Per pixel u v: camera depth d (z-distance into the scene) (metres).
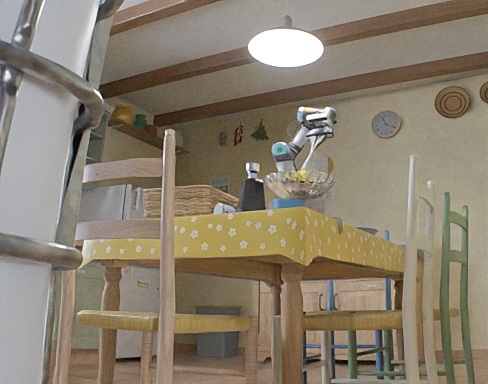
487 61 3.876
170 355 1.034
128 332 3.418
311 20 3.460
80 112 0.727
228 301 4.474
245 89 4.524
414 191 1.388
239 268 2.258
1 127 0.457
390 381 1.542
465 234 2.136
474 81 4.317
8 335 0.440
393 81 4.188
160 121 4.999
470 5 3.170
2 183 0.469
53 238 0.550
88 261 1.494
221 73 4.204
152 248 1.419
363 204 4.315
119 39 3.598
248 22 3.461
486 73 4.288
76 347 3.015
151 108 4.887
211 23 3.454
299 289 1.282
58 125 0.559
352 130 4.608
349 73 4.262
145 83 4.094
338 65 4.119
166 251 1.104
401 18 3.336
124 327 1.127
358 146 4.528
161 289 1.080
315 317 1.341
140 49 3.758
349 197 4.388
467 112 4.245
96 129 4.047
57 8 0.569
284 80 4.366
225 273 2.145
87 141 0.681
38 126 0.524
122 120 4.318
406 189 4.215
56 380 1.087
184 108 4.910
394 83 4.225
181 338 4.521
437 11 3.249
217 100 4.744
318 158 1.919
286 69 4.167
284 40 2.334
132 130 4.529
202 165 5.132
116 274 1.523
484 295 3.672
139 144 4.788
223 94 4.616
